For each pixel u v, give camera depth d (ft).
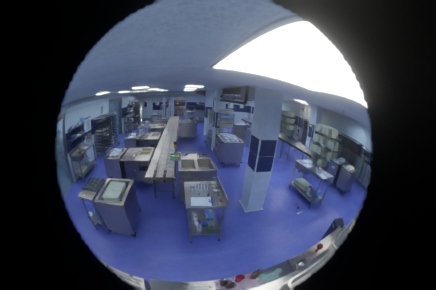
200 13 0.457
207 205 7.185
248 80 3.240
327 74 0.943
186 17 0.494
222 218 7.634
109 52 0.748
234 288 3.001
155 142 17.656
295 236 8.146
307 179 15.821
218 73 2.609
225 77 3.150
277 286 1.053
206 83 11.867
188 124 26.191
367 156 11.874
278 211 10.943
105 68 1.251
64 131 8.379
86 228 6.087
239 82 3.987
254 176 10.078
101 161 16.392
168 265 6.084
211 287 3.042
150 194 12.088
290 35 0.514
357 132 15.315
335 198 11.559
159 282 2.918
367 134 11.674
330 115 22.415
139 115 35.209
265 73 1.904
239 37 0.771
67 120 8.851
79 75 0.910
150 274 5.092
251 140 10.478
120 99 26.510
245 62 1.435
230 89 13.927
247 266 6.352
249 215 10.641
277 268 3.616
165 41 0.852
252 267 6.243
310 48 0.573
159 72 2.433
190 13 0.450
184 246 7.649
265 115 8.808
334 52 0.396
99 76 1.595
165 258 6.531
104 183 7.973
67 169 9.591
